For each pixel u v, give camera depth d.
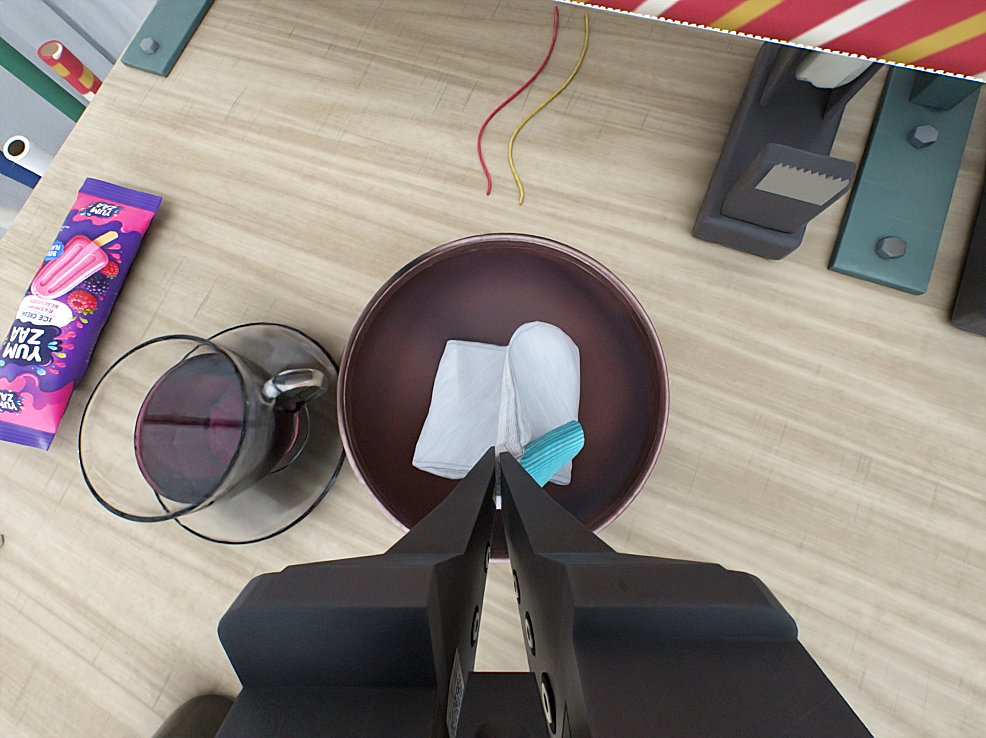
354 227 0.250
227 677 0.205
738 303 0.210
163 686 0.208
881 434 0.189
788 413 0.196
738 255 0.215
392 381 0.201
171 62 0.296
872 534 0.181
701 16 0.134
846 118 0.223
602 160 0.237
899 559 0.178
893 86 0.218
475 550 0.079
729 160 0.206
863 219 0.205
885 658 0.171
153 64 0.295
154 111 0.292
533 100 0.252
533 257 0.183
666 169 0.230
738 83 0.236
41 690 0.216
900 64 0.125
